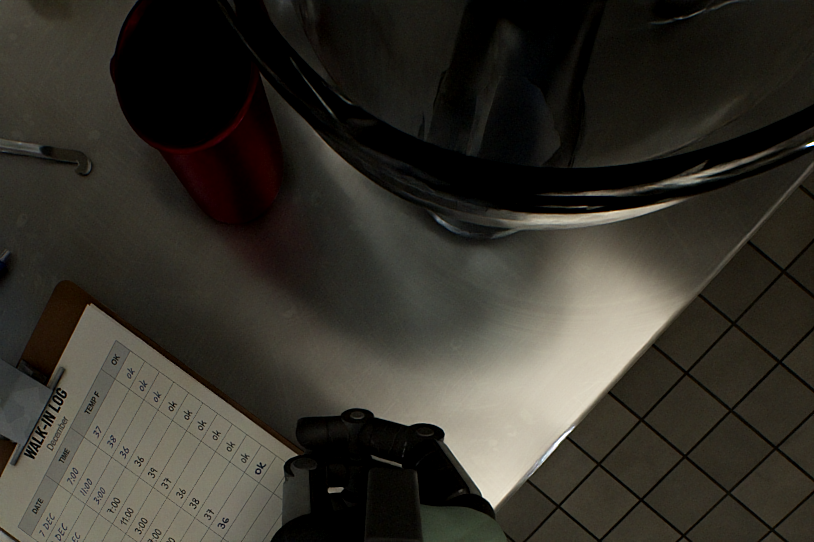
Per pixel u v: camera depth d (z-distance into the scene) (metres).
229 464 0.335
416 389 0.314
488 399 0.308
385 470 0.115
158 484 0.345
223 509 0.341
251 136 0.250
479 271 0.297
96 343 0.335
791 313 1.010
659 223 0.279
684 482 1.092
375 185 0.298
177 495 0.345
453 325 0.304
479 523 0.126
